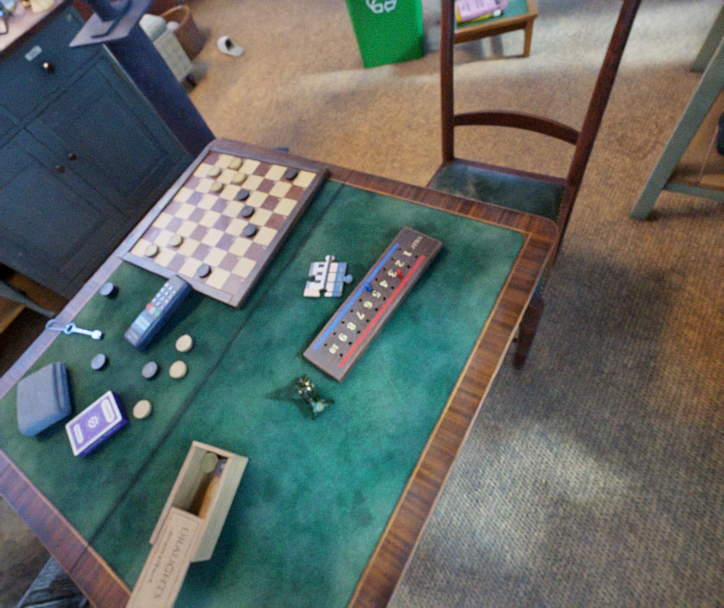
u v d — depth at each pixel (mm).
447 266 710
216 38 2887
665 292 1302
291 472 606
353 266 758
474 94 1960
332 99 2216
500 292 663
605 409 1185
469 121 1099
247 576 554
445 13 903
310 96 2279
